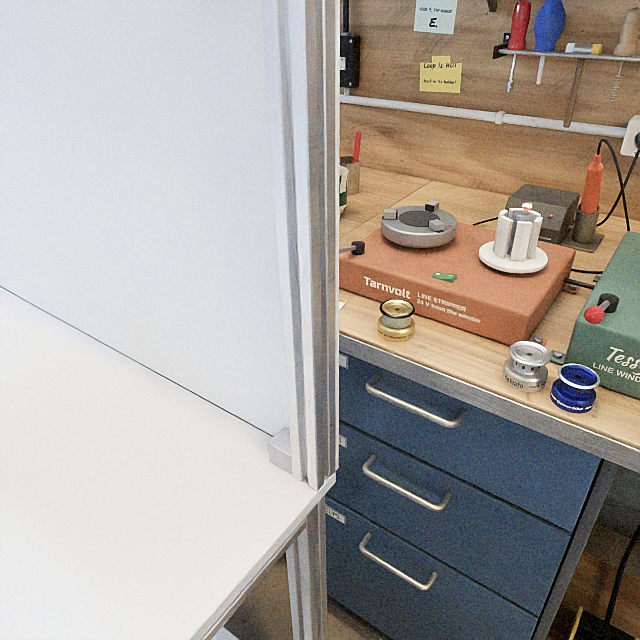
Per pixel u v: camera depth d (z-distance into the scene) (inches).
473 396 26.69
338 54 16.39
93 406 30.75
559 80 41.70
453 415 29.98
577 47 38.23
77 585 21.65
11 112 29.47
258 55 17.99
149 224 26.40
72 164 28.14
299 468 25.41
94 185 27.79
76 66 24.16
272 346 24.93
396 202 47.30
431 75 47.42
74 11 22.54
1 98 29.43
